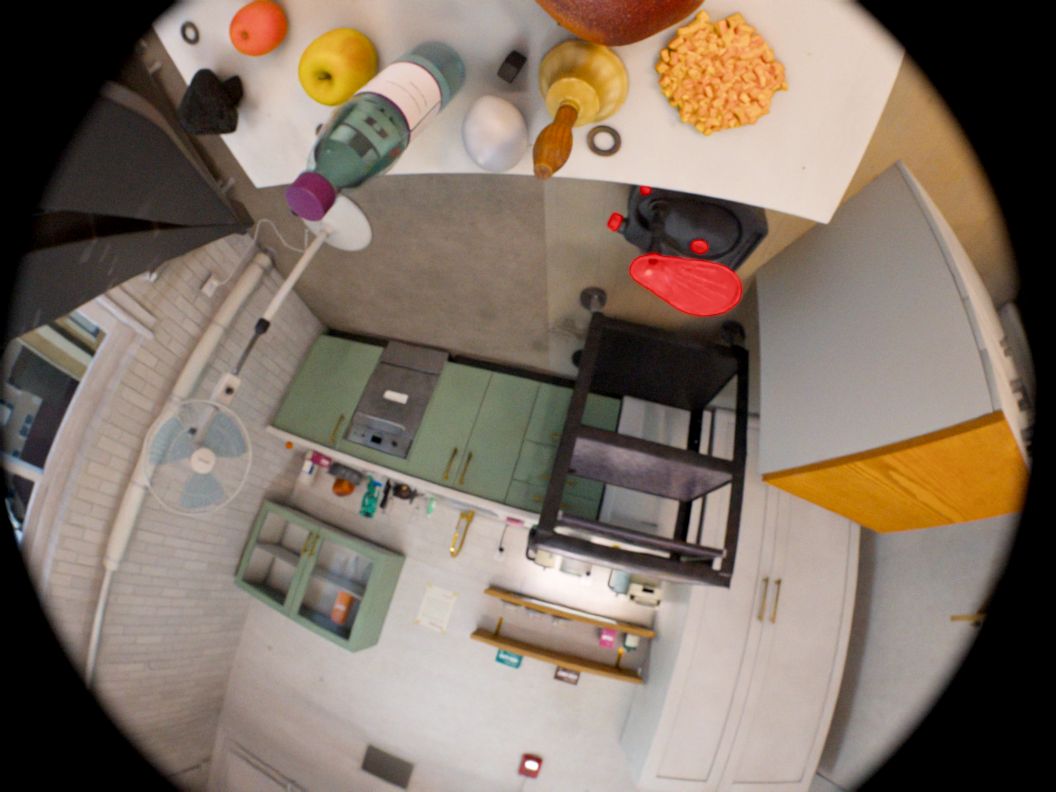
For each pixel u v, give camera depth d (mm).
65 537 1045
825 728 1288
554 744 1923
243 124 392
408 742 1971
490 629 2287
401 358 2521
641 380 1794
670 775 1343
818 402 805
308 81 270
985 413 389
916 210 598
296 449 2766
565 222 1329
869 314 712
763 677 1495
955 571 1055
